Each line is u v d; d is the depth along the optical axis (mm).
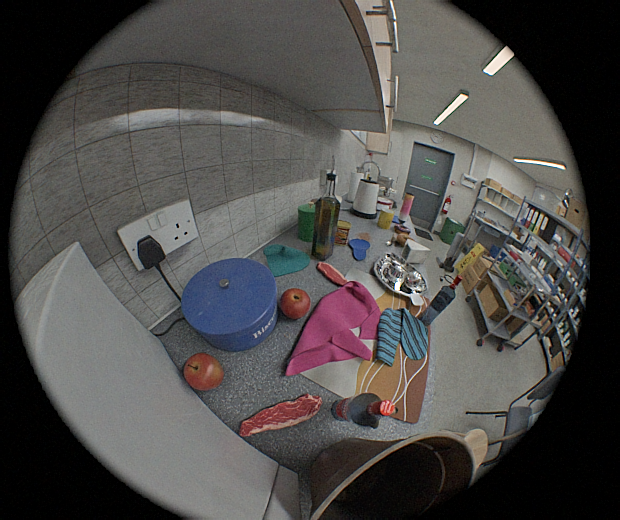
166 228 213
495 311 730
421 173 2691
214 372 165
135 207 172
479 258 1289
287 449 106
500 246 1875
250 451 84
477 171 1710
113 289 155
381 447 52
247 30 69
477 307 1138
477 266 1298
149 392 64
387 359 218
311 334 271
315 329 283
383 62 192
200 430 71
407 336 258
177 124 175
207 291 257
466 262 1604
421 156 2492
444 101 875
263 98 300
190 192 266
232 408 153
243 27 61
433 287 1532
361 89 258
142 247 164
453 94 643
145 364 96
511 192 1165
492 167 1404
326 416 153
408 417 124
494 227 1552
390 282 408
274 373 217
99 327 57
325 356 237
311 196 780
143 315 220
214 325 202
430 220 3064
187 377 145
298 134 500
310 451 104
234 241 434
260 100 297
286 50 131
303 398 175
